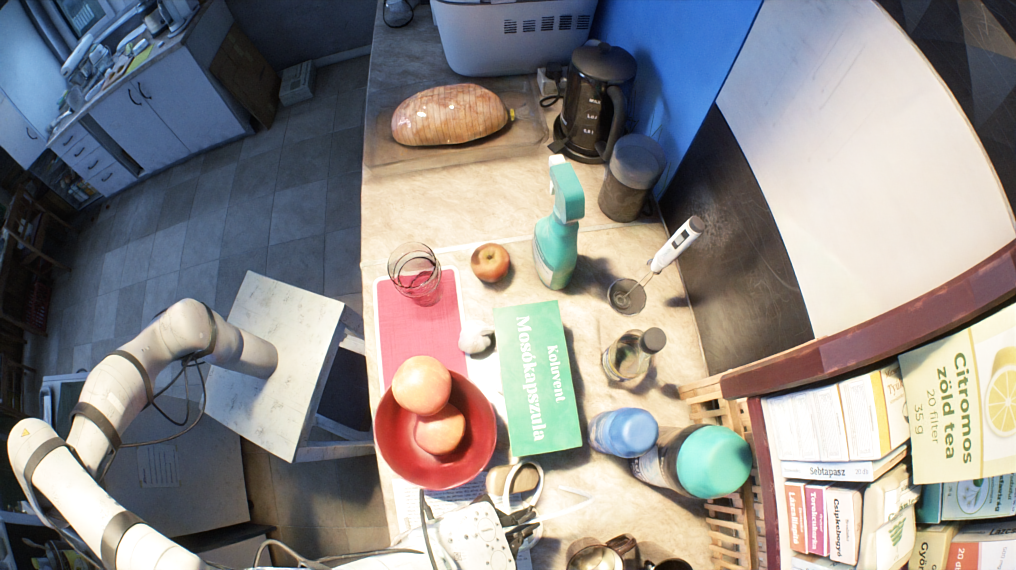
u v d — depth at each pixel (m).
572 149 0.804
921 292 0.213
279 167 1.951
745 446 0.375
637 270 0.729
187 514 0.923
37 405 1.406
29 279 1.757
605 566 0.530
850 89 0.247
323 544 1.334
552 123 0.847
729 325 0.575
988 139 0.105
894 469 0.128
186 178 1.976
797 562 0.173
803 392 0.182
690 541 0.563
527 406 0.551
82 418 0.263
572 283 0.722
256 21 1.728
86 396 0.282
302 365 0.816
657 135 0.706
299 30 1.915
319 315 0.854
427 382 0.511
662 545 0.564
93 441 0.260
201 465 1.097
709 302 0.632
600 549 0.562
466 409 0.627
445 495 0.602
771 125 0.387
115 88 1.178
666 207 0.740
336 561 1.310
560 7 0.691
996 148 0.098
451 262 0.738
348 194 1.870
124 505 0.647
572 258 0.609
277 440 0.758
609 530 0.578
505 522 0.417
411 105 0.751
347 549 1.332
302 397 0.792
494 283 0.723
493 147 0.825
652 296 0.712
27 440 0.139
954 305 0.089
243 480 1.332
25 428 0.147
